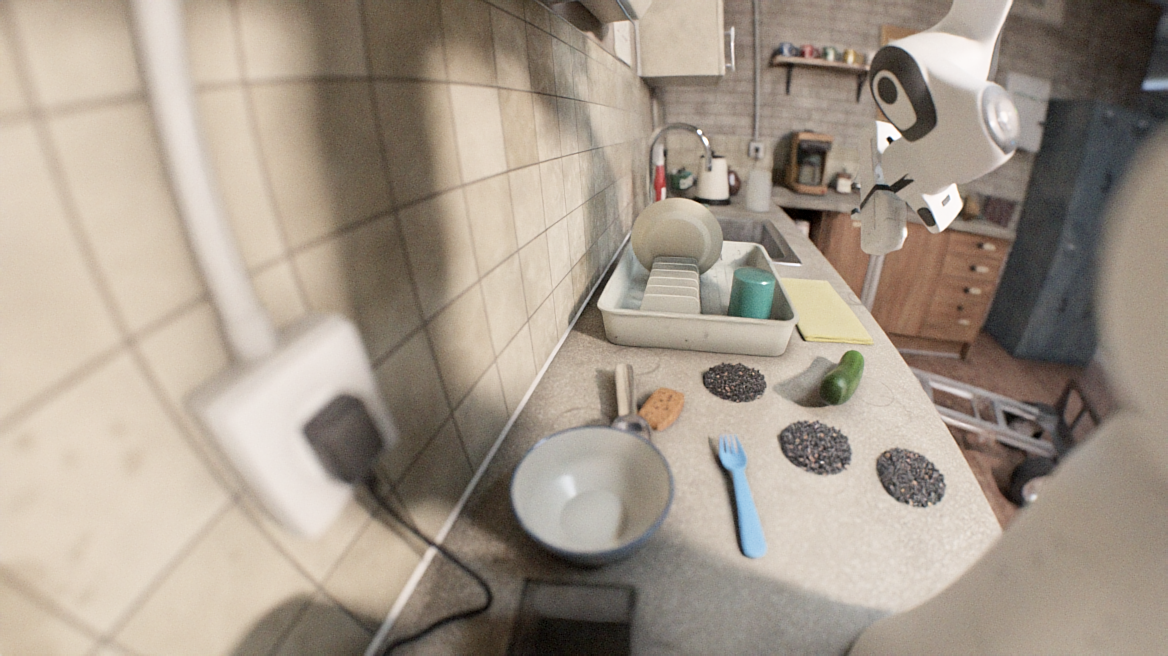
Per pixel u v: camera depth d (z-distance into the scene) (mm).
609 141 894
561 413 513
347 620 228
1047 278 1476
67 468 76
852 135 1942
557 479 390
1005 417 1215
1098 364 1541
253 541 164
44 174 61
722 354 602
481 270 401
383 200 254
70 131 66
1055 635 68
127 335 103
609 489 388
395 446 291
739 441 438
